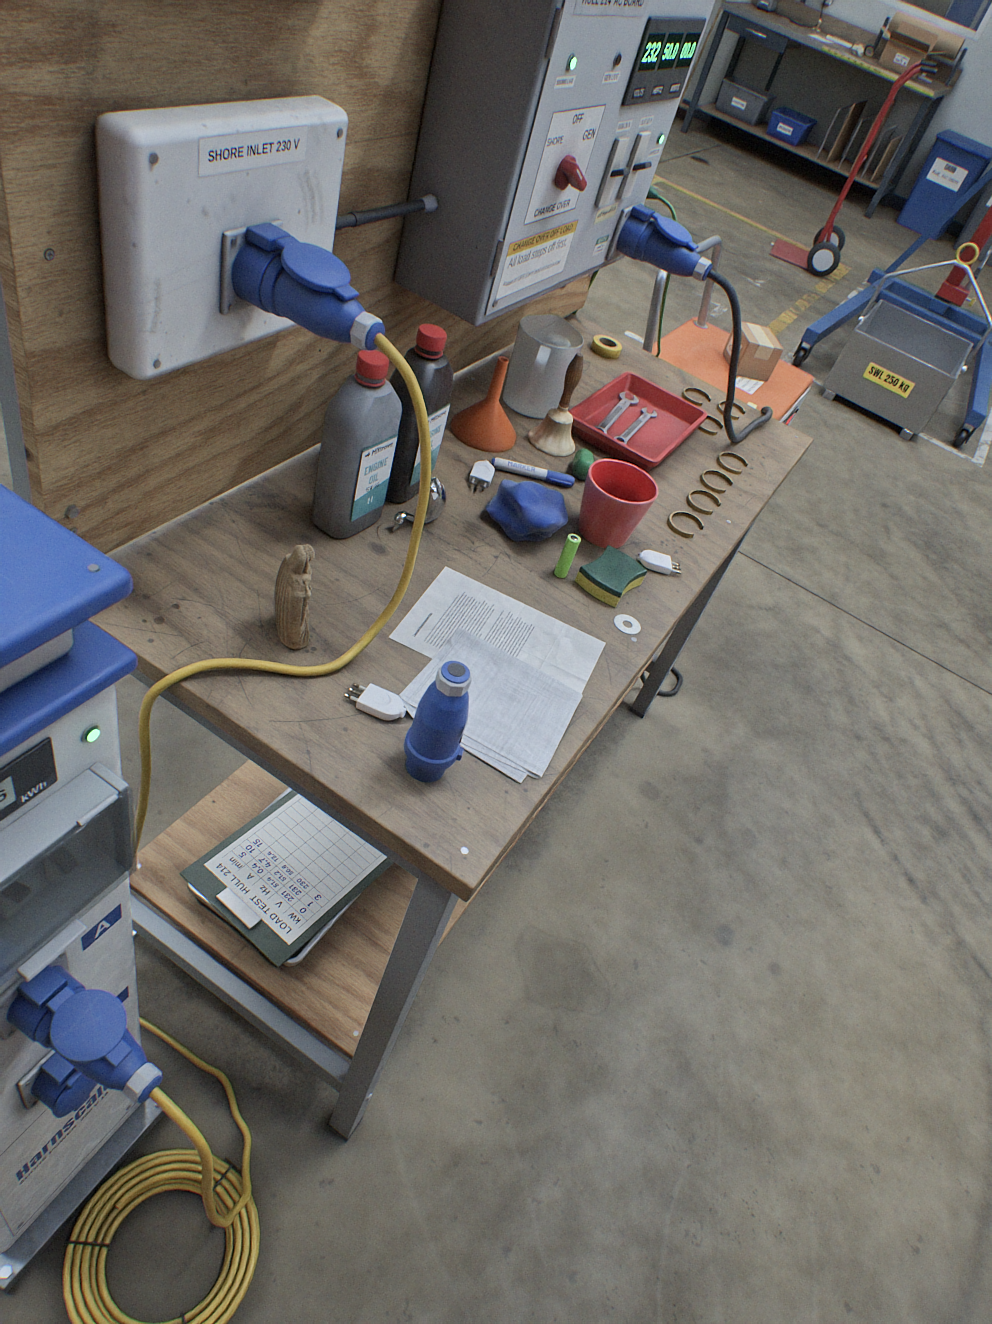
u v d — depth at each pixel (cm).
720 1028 176.0
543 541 127.0
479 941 174.9
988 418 458.4
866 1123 170.4
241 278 84.0
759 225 598.3
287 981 139.2
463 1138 148.9
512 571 120.2
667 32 115.8
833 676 267.3
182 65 74.2
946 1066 183.9
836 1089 173.6
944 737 261.2
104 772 73.3
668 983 179.8
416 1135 147.3
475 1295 134.0
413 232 113.4
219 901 139.9
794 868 210.2
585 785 210.6
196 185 75.8
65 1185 125.8
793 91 741.5
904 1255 155.2
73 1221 127.1
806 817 223.0
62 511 89.8
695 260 137.7
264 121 78.9
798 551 313.0
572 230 125.0
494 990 168.7
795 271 547.0
